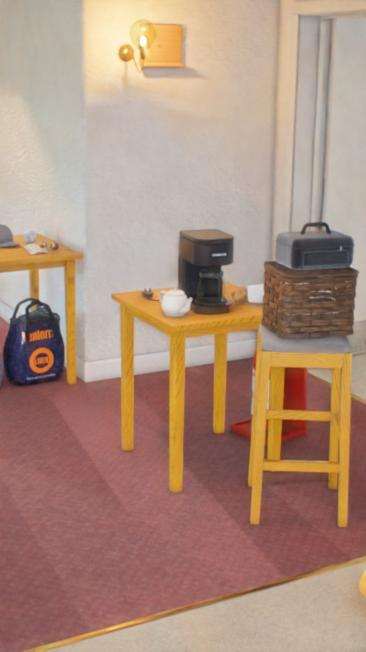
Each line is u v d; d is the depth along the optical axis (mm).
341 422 3681
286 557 3539
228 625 3109
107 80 5056
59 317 5401
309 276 3567
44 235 5784
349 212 5680
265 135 5586
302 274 3559
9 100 6085
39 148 5702
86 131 5077
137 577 3390
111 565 3467
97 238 5250
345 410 3669
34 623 3106
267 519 3831
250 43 5397
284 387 4613
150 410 4996
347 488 3740
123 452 4459
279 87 5526
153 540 3651
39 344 5299
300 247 3572
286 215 5570
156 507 3918
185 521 3803
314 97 5421
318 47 5354
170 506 3929
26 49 5702
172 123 5291
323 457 4436
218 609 3198
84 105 5043
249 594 3290
